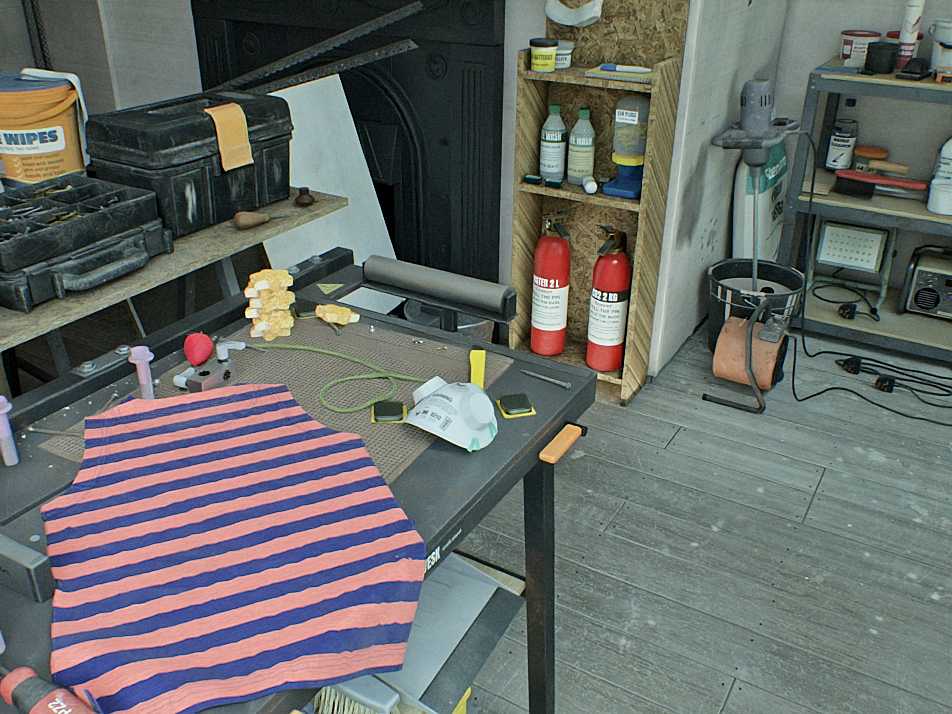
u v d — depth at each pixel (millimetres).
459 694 1135
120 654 727
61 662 723
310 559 845
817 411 2629
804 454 2423
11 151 1787
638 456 2407
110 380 1146
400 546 863
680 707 1661
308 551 853
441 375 1172
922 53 2885
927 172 3014
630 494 2253
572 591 1936
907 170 2847
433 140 2792
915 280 2929
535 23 2489
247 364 1193
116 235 1505
